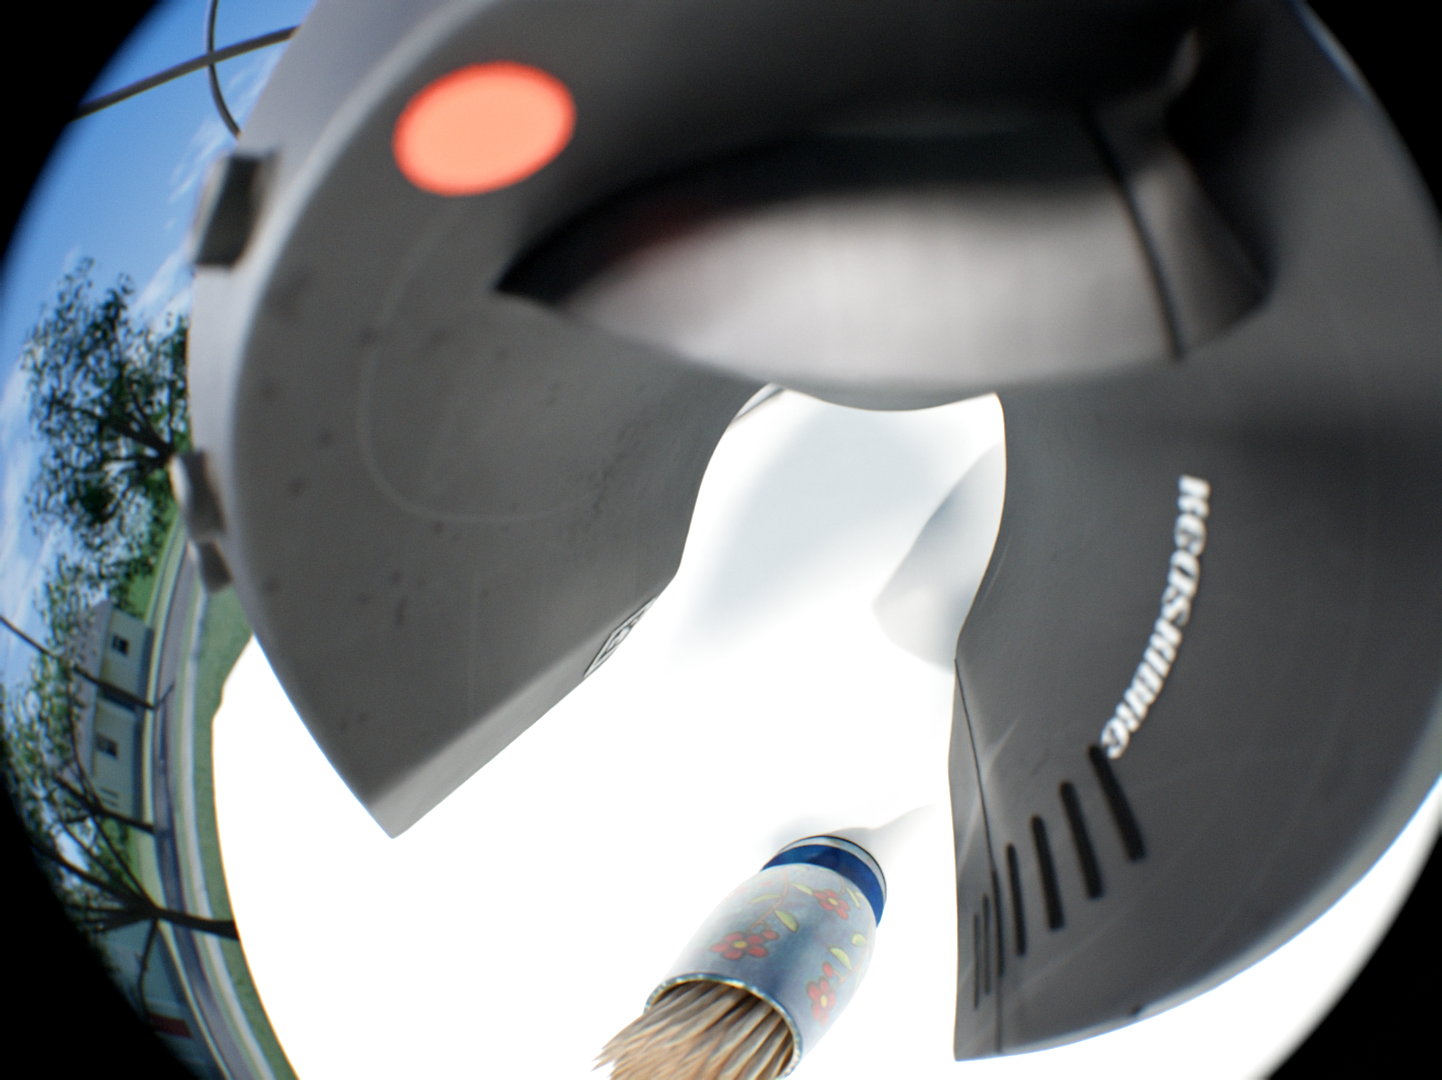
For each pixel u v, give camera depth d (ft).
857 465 0.550
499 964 0.390
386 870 0.505
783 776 0.423
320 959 0.435
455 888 0.462
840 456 0.564
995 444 0.497
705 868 0.400
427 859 0.495
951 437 0.522
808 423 0.603
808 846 0.350
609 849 0.439
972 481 0.489
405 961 0.413
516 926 0.415
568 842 0.456
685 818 0.433
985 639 0.214
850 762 0.408
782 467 0.586
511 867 0.458
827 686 0.451
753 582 0.531
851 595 0.484
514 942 0.404
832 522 0.529
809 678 0.461
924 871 0.334
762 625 0.504
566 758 0.507
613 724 0.509
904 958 0.294
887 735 0.408
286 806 0.656
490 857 0.472
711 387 0.212
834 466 0.561
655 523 0.249
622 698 0.520
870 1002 0.278
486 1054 0.309
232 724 0.928
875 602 0.472
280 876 0.571
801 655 0.474
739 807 0.422
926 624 0.442
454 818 0.515
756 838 0.401
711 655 0.508
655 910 0.390
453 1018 0.348
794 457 0.587
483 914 0.433
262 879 0.586
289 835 0.615
